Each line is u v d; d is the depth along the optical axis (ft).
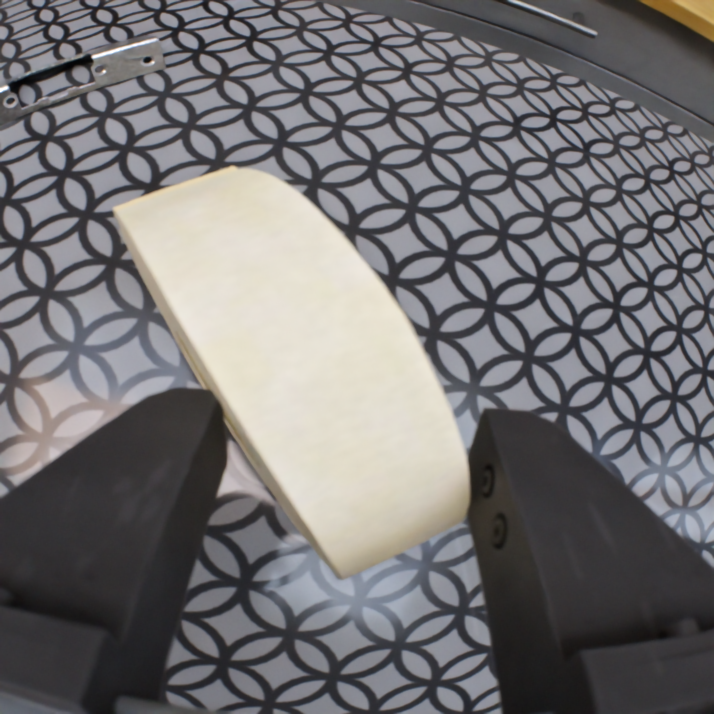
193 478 0.310
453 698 0.664
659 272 0.897
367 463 0.309
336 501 0.309
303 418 0.290
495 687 0.679
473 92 0.908
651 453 0.812
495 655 0.260
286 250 0.308
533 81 0.954
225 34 0.838
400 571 0.697
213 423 0.358
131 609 0.198
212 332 0.282
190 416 0.345
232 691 0.612
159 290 0.334
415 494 0.335
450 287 0.799
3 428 0.634
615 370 0.829
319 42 0.871
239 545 0.666
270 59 0.839
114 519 0.250
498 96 0.918
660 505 0.797
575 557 0.247
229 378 0.277
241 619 0.642
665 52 1.328
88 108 0.752
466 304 0.798
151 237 0.317
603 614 0.209
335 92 0.845
